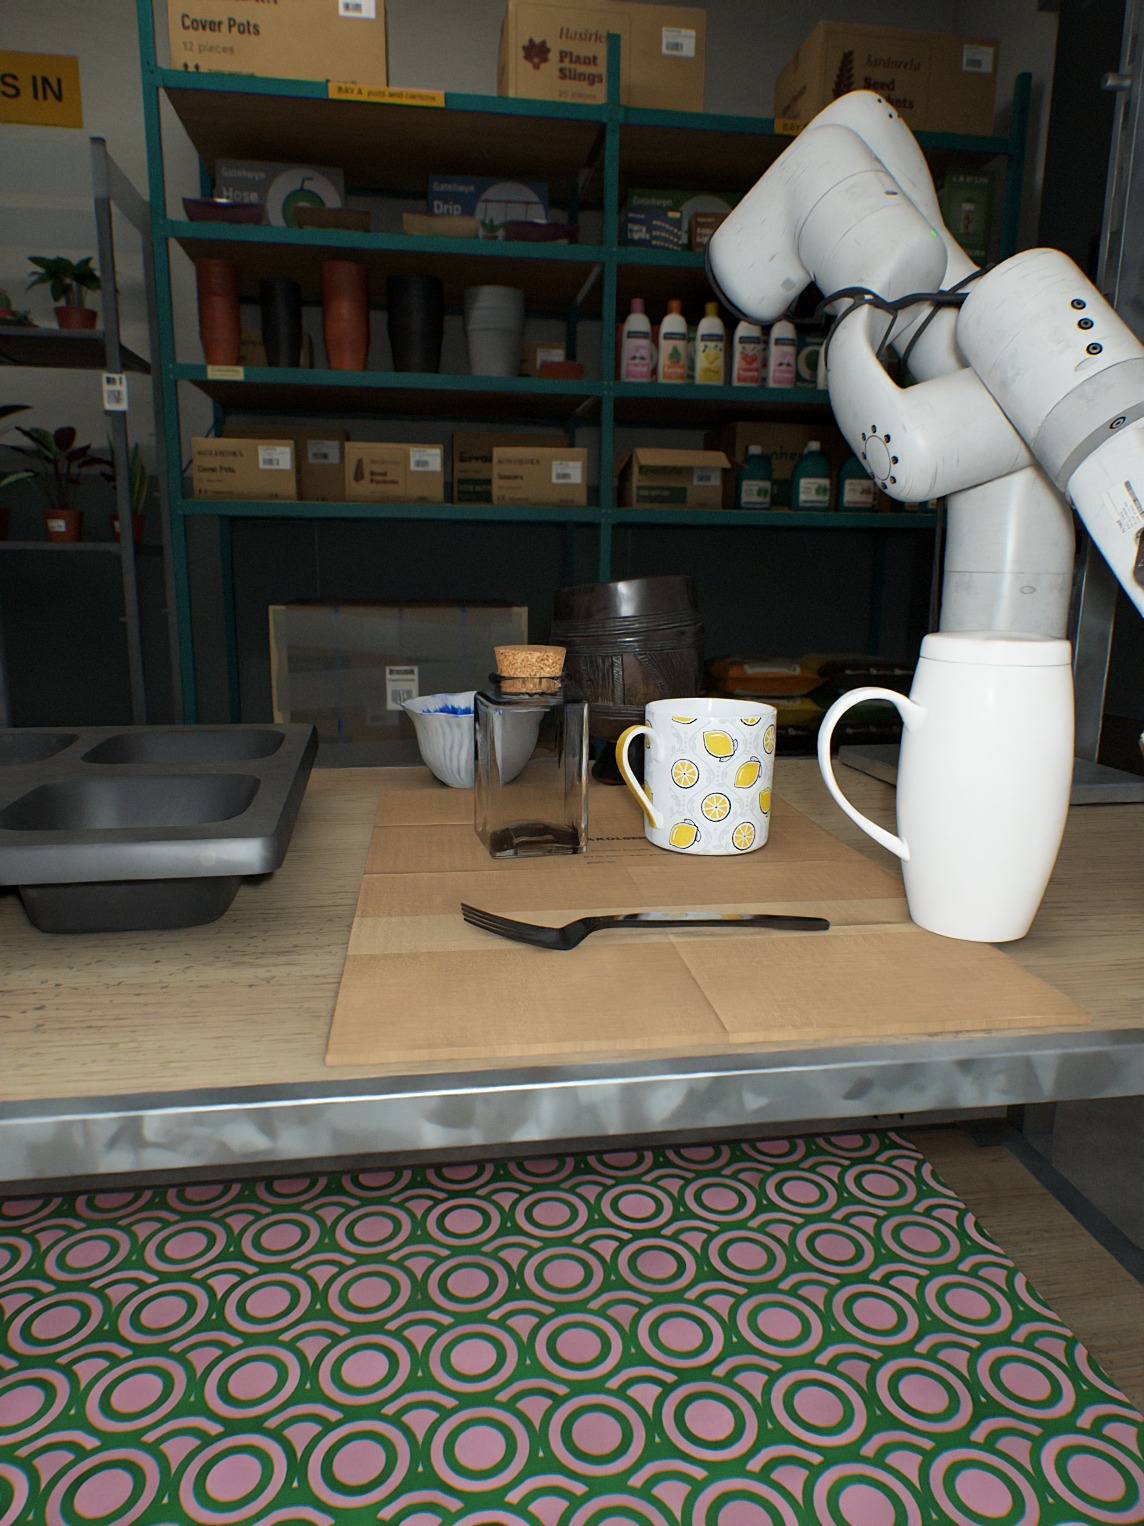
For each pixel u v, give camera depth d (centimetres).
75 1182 135.4
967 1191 93.1
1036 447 59.0
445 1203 90.3
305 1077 35.4
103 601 377.6
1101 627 92.7
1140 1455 65.7
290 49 288.6
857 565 419.6
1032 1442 66.6
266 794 52.8
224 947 46.9
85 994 41.8
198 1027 39.0
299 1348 73.6
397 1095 34.3
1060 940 49.1
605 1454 65.3
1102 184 292.9
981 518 76.9
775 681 352.4
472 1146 144.9
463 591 397.1
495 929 45.3
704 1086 36.0
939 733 46.0
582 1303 78.4
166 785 57.0
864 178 73.5
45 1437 66.0
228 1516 60.7
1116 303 86.8
